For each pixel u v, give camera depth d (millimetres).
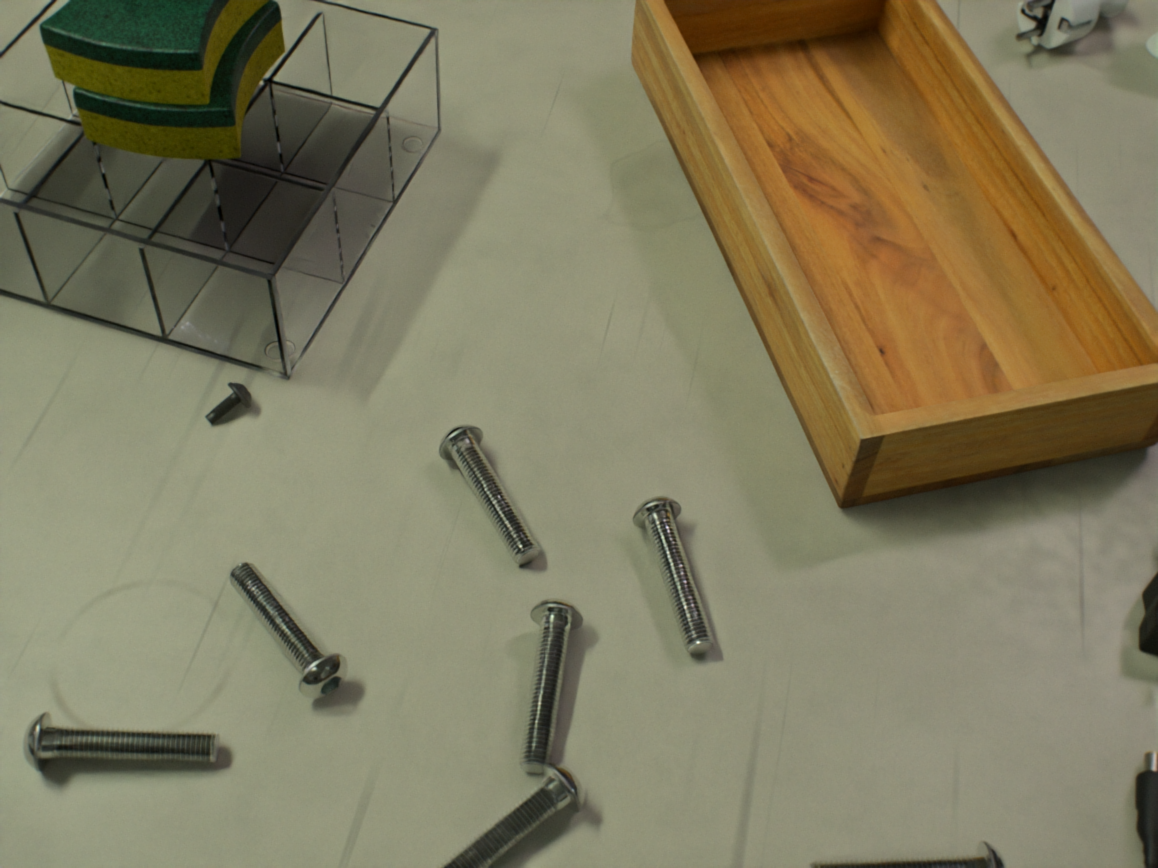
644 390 617
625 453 595
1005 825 499
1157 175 724
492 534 566
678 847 488
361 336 630
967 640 546
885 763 512
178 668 522
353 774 500
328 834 485
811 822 496
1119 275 601
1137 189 716
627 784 502
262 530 562
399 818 490
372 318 637
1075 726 524
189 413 598
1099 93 764
